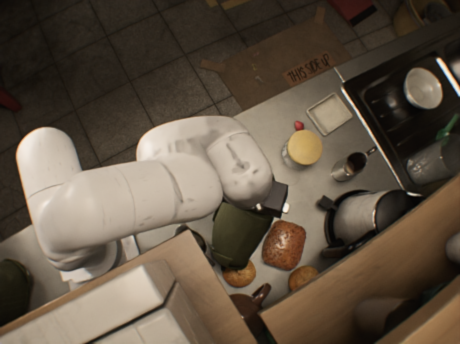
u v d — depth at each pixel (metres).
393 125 1.031
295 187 0.960
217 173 0.483
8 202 1.670
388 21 2.111
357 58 1.056
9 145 1.723
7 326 0.441
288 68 1.958
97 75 1.843
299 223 0.943
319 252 0.934
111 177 0.388
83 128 1.784
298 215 0.947
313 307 0.495
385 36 2.084
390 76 1.061
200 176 0.452
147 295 0.237
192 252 0.492
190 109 1.860
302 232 0.901
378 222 0.737
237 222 0.735
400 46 1.086
